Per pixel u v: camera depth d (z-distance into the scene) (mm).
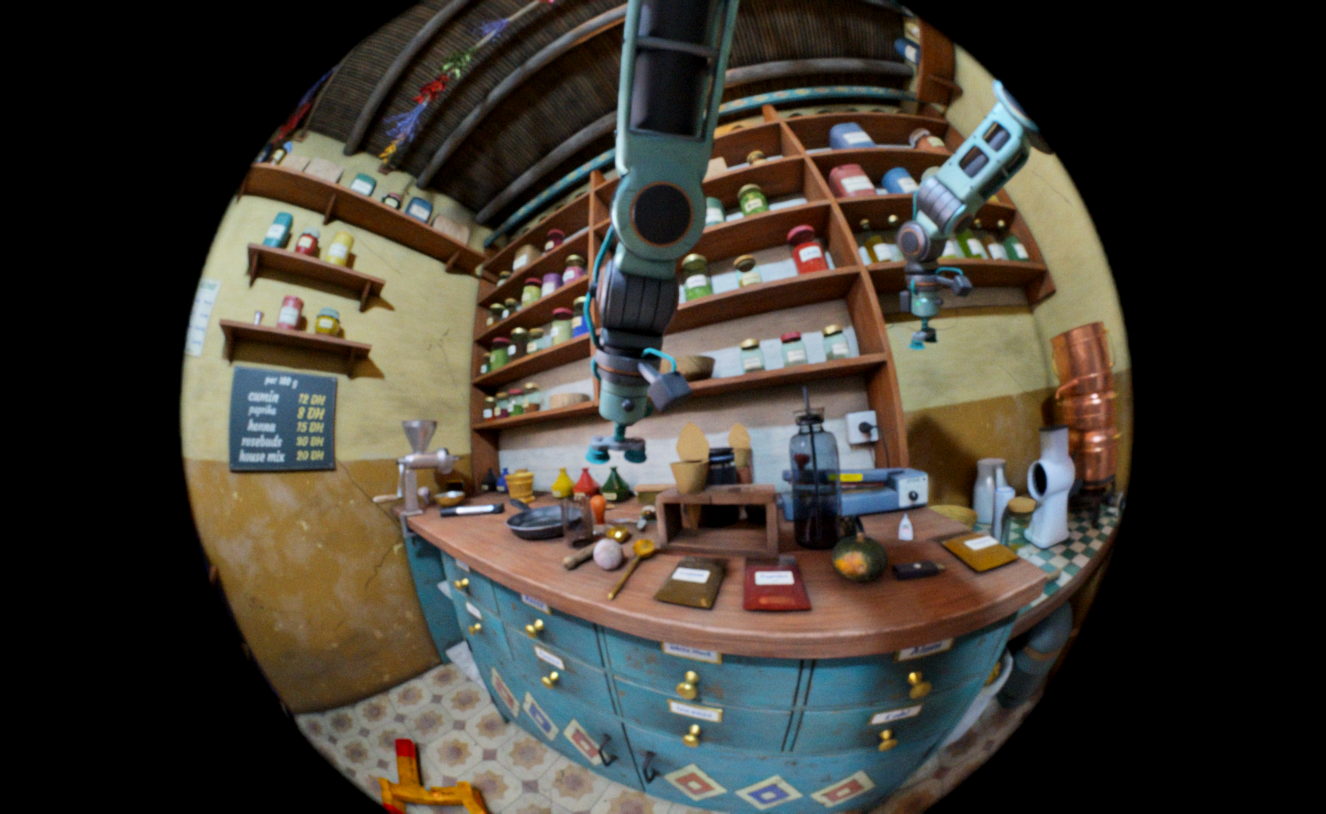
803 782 143
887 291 574
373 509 666
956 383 496
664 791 240
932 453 527
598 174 948
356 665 341
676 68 76
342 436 593
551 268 1061
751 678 221
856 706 159
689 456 504
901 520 347
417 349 918
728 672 234
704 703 240
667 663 267
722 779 203
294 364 406
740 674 227
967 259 350
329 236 441
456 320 1113
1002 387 409
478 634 481
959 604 122
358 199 444
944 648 124
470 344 1192
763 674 216
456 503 790
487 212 1130
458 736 353
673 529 470
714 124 105
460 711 471
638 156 119
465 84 400
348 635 382
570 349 921
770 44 364
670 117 104
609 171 1094
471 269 1145
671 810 216
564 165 1012
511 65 399
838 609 200
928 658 132
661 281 198
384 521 697
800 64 408
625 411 252
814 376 623
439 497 746
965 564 167
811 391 687
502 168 926
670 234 154
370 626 488
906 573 201
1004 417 404
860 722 147
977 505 383
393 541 711
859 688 163
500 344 1198
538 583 327
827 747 153
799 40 301
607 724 306
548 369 1129
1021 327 350
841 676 177
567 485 907
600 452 283
